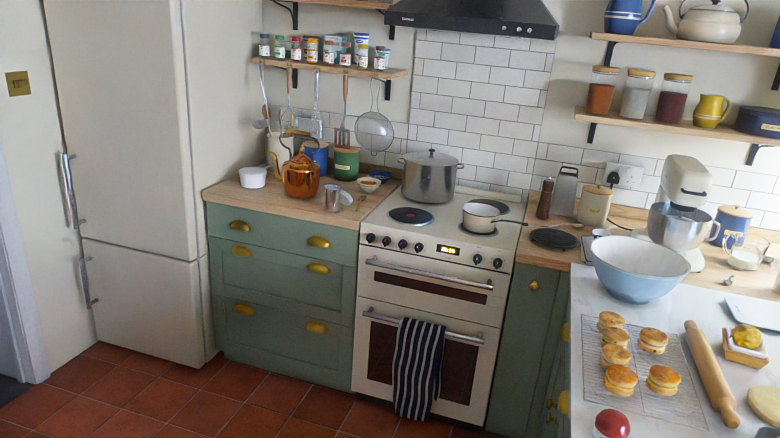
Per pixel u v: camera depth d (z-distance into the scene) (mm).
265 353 2452
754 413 1180
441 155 2334
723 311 1608
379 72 2209
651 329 1363
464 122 2408
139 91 2047
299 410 2347
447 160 2289
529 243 1978
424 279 2057
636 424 1118
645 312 1565
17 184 2115
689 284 1763
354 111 2557
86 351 2604
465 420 2231
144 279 2385
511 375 2103
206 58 2121
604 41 2140
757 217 2184
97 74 2078
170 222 2226
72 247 2428
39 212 2233
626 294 1563
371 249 2081
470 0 1862
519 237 2166
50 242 2311
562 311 1946
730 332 1429
